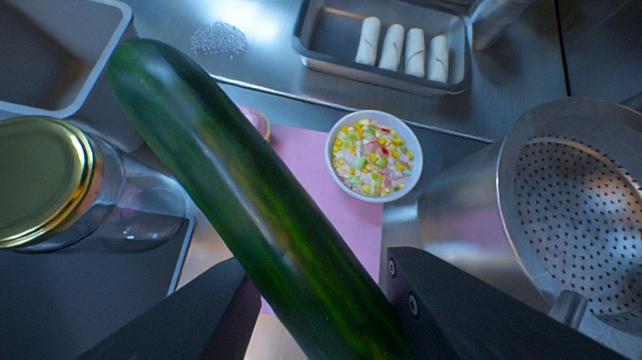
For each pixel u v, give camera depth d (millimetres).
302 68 353
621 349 150
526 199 213
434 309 62
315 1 366
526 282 171
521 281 175
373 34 350
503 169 179
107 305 242
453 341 52
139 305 245
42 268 246
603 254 205
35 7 248
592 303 192
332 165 276
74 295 242
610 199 221
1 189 134
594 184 224
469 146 342
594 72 360
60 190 137
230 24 355
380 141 279
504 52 402
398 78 315
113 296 245
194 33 343
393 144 287
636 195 224
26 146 142
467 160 254
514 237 165
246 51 352
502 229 170
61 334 232
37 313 235
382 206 304
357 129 286
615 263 204
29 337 229
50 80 295
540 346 50
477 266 211
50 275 245
